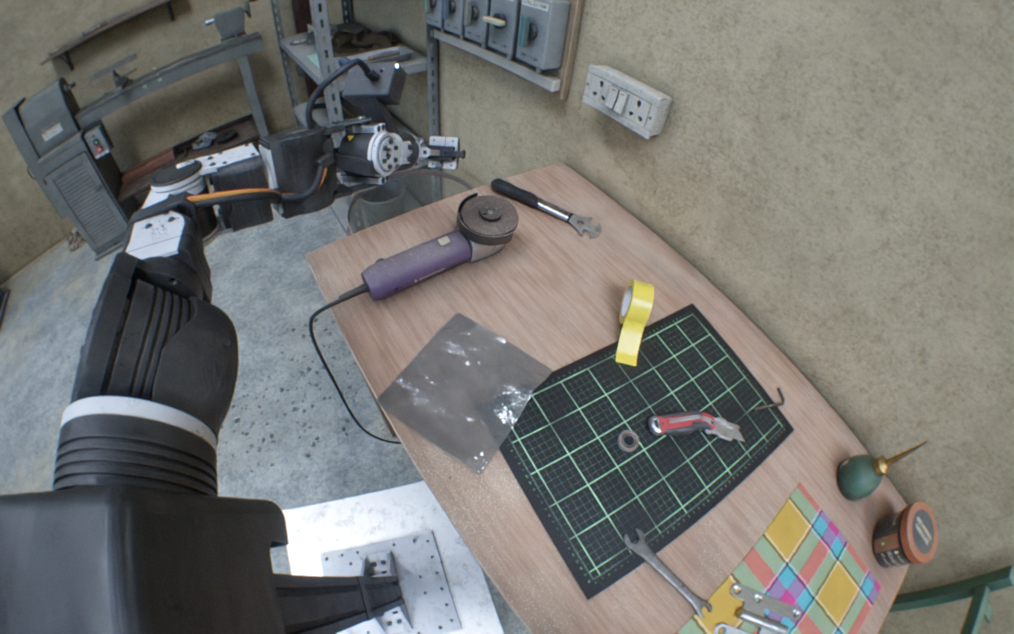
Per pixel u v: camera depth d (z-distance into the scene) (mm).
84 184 1442
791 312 601
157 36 1527
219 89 2086
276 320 1607
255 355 1495
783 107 453
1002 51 125
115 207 1677
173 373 170
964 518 329
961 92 208
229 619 118
